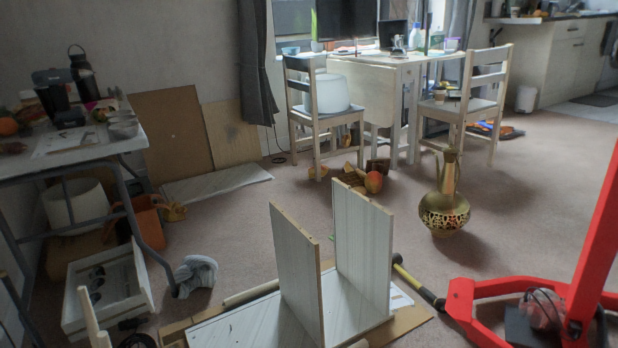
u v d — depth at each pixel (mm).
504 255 1653
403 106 3238
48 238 2010
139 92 2374
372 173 2257
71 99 1819
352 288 1485
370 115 2534
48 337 1360
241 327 1330
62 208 1778
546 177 2348
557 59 3638
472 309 1373
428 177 2449
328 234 1894
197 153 2654
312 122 2304
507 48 2199
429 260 1653
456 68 3508
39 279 1682
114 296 1515
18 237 1682
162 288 1581
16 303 1019
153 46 2325
